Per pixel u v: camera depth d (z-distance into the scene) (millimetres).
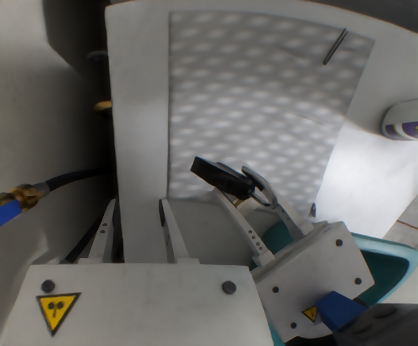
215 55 107
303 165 171
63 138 308
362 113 88
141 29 97
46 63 169
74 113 315
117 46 115
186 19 82
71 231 435
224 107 155
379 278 151
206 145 202
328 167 157
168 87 151
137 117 191
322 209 207
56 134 280
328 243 89
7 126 163
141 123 197
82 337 55
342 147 128
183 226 311
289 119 136
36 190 177
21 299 63
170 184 259
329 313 83
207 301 61
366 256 170
